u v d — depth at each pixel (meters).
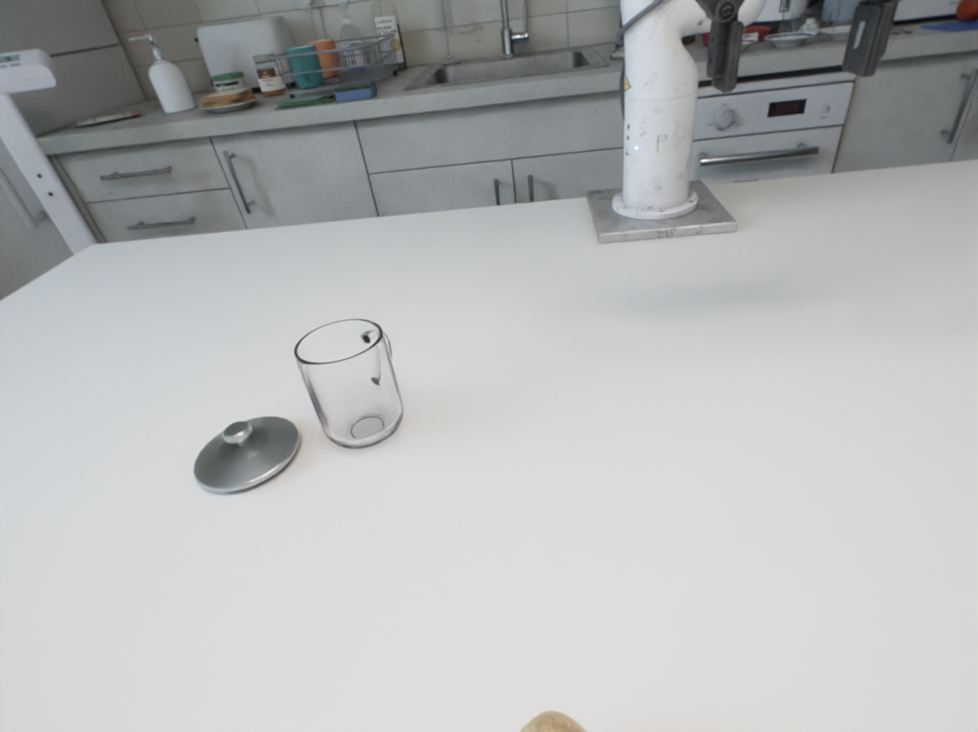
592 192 0.889
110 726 0.302
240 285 0.774
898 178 0.834
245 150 1.449
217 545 0.397
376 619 0.337
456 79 1.739
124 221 1.579
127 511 0.435
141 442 0.505
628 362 0.525
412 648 0.319
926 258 0.626
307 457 0.464
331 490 0.430
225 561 0.385
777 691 0.280
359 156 1.450
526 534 0.376
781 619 0.310
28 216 1.447
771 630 0.305
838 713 0.269
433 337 0.601
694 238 0.738
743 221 0.766
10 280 1.628
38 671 0.333
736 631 0.307
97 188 1.523
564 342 0.565
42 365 0.646
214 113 1.439
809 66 1.261
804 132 1.372
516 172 1.464
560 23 1.740
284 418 0.495
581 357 0.540
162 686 0.317
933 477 0.378
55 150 1.425
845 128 1.375
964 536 0.339
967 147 1.394
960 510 0.355
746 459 0.409
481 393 0.510
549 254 0.746
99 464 0.486
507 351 0.563
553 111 1.371
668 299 0.613
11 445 0.523
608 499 0.393
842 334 0.524
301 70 1.402
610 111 1.367
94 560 0.398
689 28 0.656
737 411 0.453
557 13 1.726
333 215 1.551
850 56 0.357
